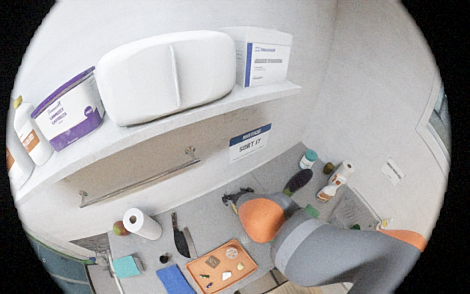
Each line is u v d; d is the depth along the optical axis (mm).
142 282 395
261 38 236
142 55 130
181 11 243
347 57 563
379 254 61
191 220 730
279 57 292
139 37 236
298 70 614
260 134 783
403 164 378
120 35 203
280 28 408
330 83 768
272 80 331
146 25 225
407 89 260
